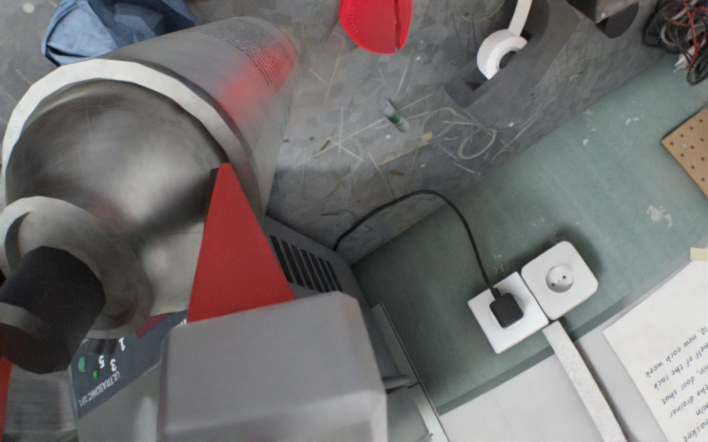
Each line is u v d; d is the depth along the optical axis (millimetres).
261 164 84
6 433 635
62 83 59
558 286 489
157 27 199
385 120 400
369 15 270
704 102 457
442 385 550
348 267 573
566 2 282
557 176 552
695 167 438
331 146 401
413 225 643
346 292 502
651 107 501
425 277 609
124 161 57
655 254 456
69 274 50
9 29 167
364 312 517
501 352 525
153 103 63
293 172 410
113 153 56
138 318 64
